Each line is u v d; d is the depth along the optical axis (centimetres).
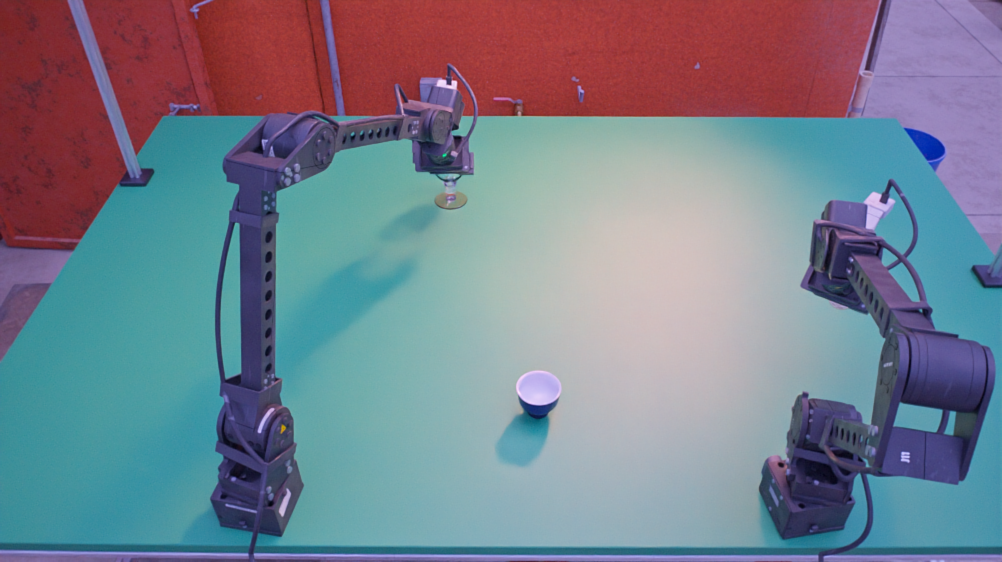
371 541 115.1
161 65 249.4
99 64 166.2
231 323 149.3
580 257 164.1
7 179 283.4
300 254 164.8
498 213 175.7
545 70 265.7
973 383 71.2
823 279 118.3
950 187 334.5
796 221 173.6
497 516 118.3
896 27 457.8
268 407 110.4
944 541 115.0
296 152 98.6
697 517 118.1
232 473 112.8
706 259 163.7
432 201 179.1
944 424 87.1
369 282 158.2
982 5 483.5
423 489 121.8
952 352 72.2
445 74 266.4
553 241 168.2
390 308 152.5
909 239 168.8
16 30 245.5
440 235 169.7
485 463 125.5
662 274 160.1
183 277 159.3
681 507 119.4
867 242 107.1
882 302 89.2
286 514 116.3
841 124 205.2
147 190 182.3
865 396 135.9
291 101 272.4
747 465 125.2
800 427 109.5
